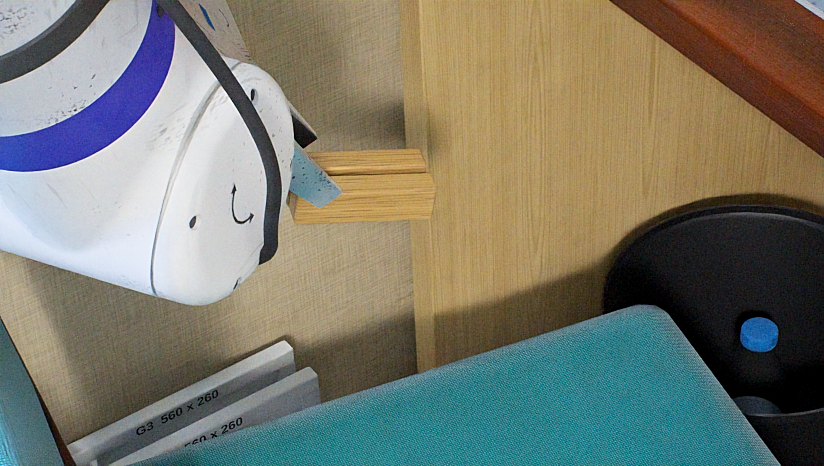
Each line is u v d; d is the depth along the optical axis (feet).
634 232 6.029
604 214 5.902
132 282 2.719
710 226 5.878
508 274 5.799
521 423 4.494
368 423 4.511
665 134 5.863
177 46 2.551
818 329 6.015
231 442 4.487
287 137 2.818
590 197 5.823
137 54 2.443
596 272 6.029
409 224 5.906
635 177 5.891
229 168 2.678
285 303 5.787
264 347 5.836
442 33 5.132
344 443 4.470
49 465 3.374
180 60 2.560
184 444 5.427
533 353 4.652
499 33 5.249
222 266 2.734
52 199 2.570
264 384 5.692
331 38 5.342
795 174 6.339
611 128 5.711
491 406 4.535
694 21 3.977
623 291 5.783
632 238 6.040
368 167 3.886
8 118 2.390
